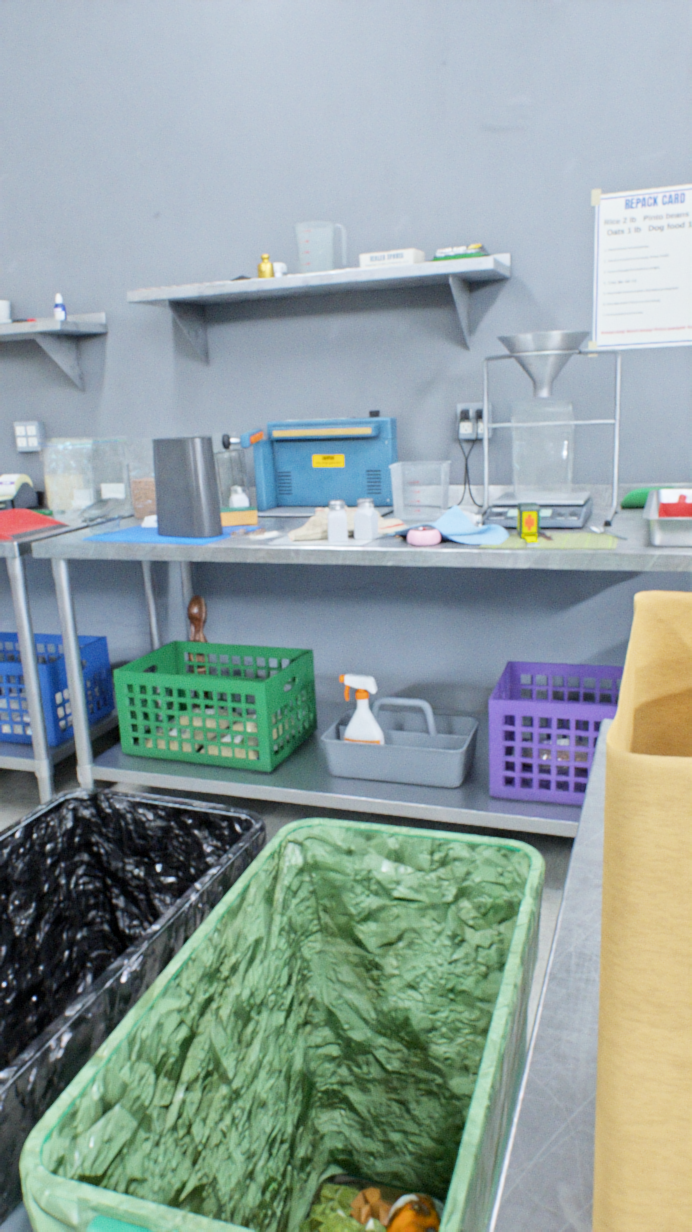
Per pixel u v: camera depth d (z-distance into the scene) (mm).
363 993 1070
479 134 2501
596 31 2346
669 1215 285
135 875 1158
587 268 2490
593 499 2597
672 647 444
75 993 1175
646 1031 271
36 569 3394
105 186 2921
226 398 2957
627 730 371
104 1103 681
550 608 2757
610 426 2570
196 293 2627
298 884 1045
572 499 2286
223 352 2921
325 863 1050
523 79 2431
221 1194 867
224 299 2755
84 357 3102
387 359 2743
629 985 269
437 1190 1098
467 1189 559
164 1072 765
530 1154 426
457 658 2901
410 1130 1091
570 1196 403
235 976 894
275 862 989
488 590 2811
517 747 2202
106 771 2561
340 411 2834
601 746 895
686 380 2473
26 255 3082
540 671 2469
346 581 2969
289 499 2812
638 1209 287
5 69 2942
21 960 1081
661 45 2304
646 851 257
